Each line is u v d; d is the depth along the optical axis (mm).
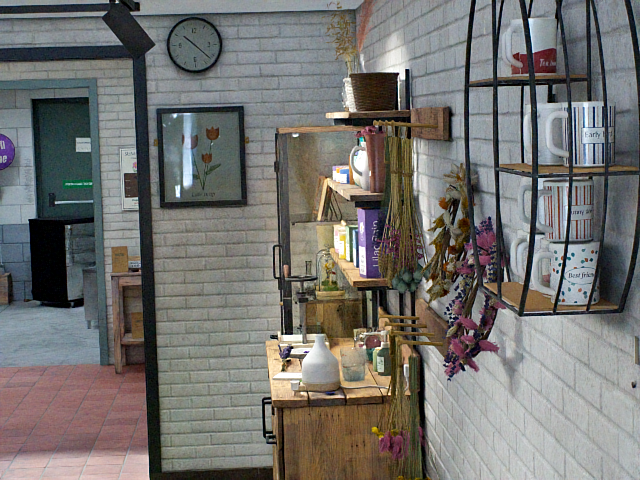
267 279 7368
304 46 7281
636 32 2155
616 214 2346
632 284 2259
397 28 5433
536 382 3038
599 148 2168
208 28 7224
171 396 7394
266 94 7292
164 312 7354
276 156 6791
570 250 2288
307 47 7282
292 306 6295
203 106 7281
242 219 7337
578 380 2647
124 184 11001
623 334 2326
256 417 7426
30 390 10165
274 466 5911
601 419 2491
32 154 15271
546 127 2172
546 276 2396
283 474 4996
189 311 7360
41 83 10916
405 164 4204
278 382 5274
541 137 2271
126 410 9350
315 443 4988
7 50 7196
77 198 15531
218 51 7236
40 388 10220
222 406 7411
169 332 7364
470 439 3972
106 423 8965
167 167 7284
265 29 7264
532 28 2475
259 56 7274
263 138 7309
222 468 7437
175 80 7265
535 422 3069
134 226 11050
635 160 2223
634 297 2245
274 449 5788
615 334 2376
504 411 3432
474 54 3680
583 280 2292
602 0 2396
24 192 15299
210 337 7375
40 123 15446
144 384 10251
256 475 7434
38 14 7001
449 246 3636
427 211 4720
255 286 7368
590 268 2294
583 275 2291
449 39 4105
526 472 3189
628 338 2296
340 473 5002
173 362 7378
